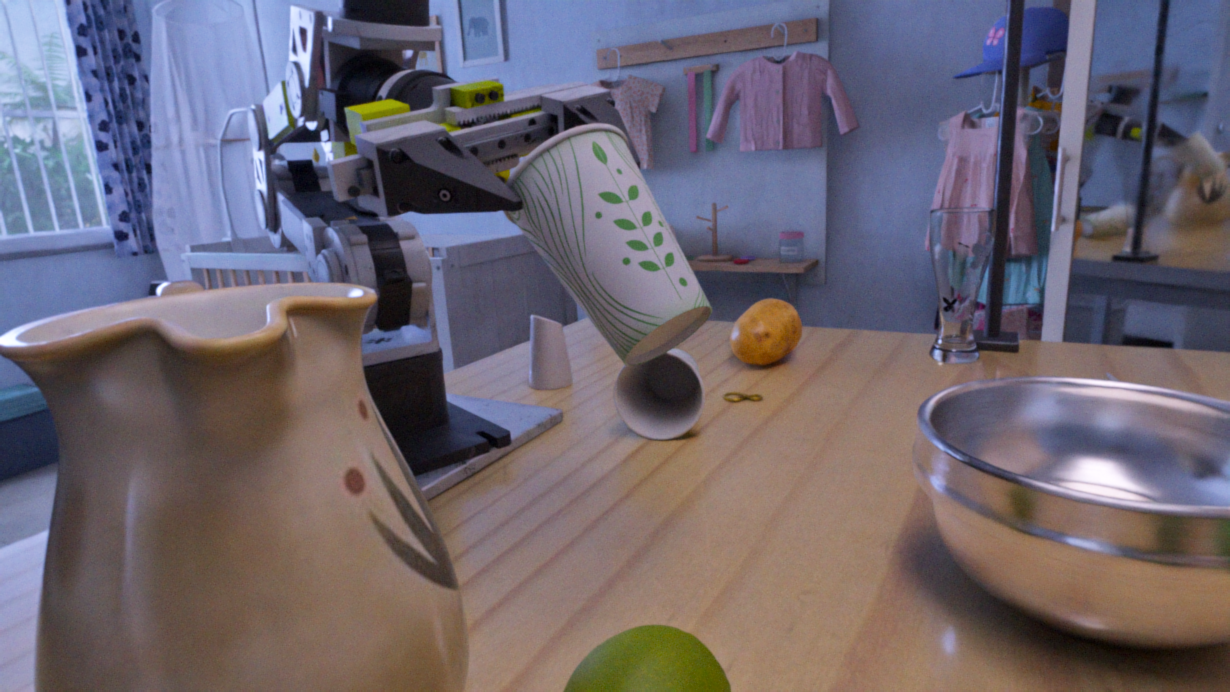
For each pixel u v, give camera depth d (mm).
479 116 413
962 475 327
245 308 295
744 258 2158
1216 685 304
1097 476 413
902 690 312
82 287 3324
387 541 248
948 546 367
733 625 362
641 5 2243
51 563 220
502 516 491
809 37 1973
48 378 206
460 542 459
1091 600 300
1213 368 725
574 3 2353
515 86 2541
